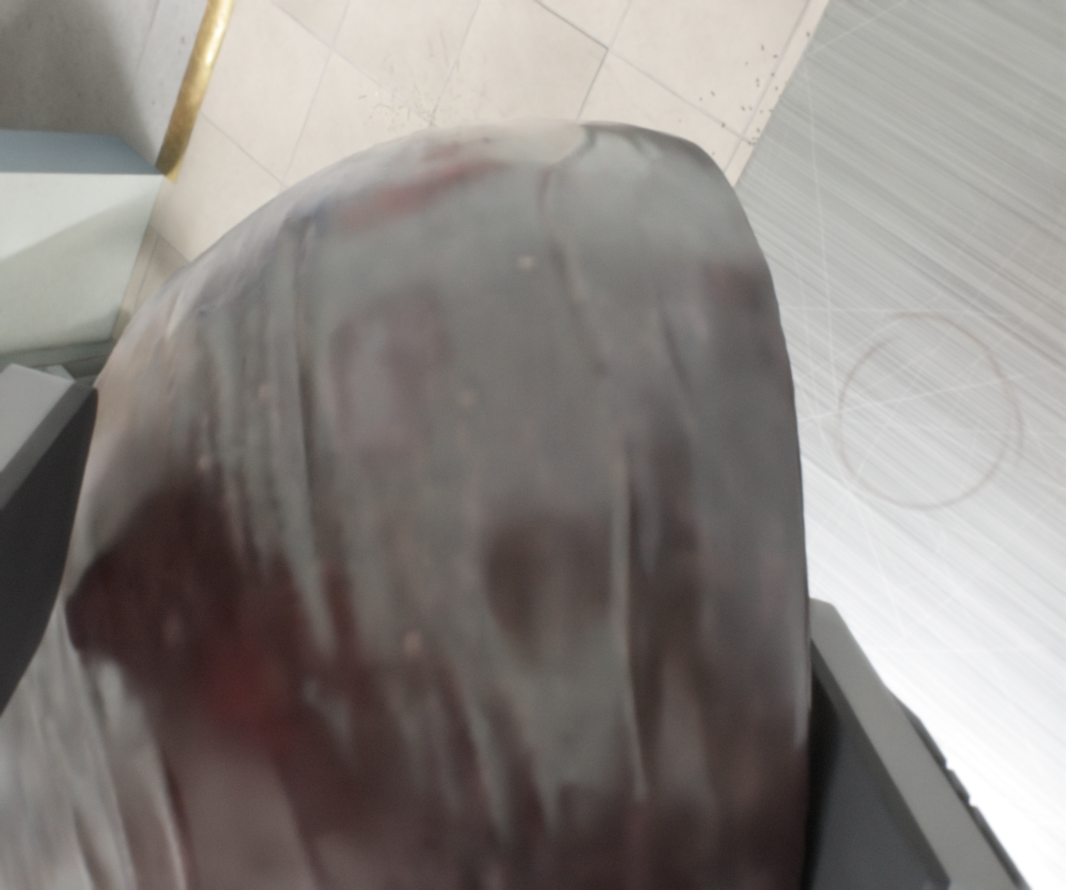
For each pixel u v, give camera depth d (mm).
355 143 1622
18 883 101
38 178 1644
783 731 82
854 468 417
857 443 415
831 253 415
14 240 1668
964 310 392
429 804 80
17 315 1747
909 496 407
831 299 416
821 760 84
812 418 424
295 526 89
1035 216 378
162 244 1848
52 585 96
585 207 104
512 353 93
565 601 83
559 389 91
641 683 81
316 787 82
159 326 114
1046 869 392
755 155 428
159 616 91
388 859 80
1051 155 374
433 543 85
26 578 85
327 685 84
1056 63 371
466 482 87
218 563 90
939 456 401
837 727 83
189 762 87
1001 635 394
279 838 83
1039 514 385
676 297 96
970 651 400
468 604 83
